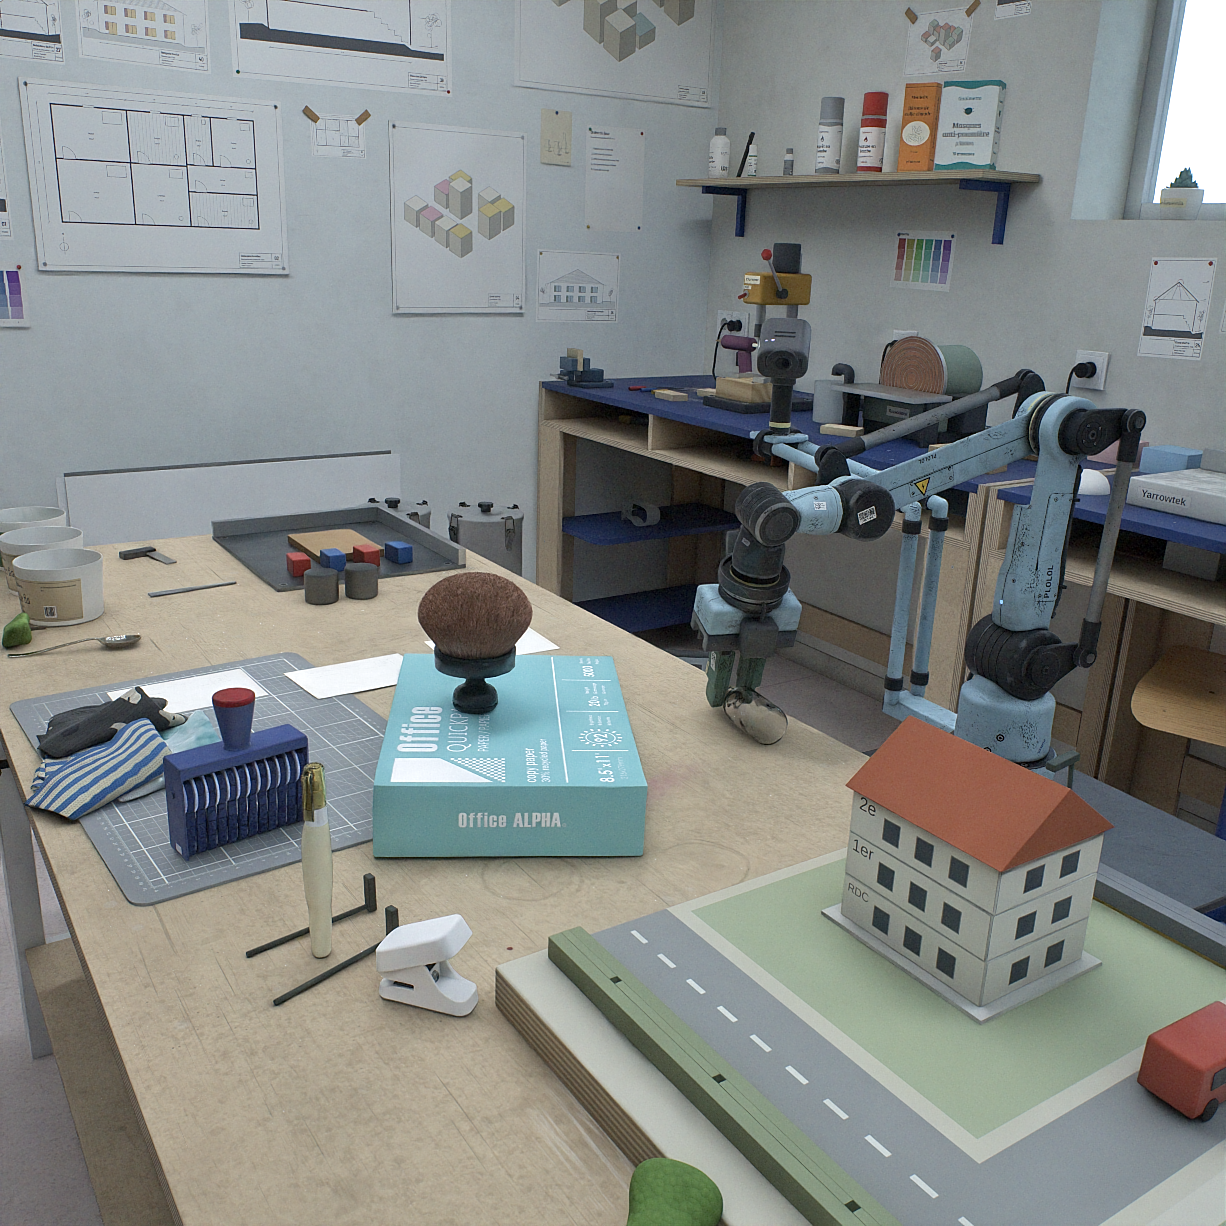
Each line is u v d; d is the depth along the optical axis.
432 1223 0.577
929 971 0.735
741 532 1.113
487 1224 0.578
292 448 3.206
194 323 2.977
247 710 0.888
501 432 3.550
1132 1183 0.579
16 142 2.659
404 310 3.268
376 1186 0.598
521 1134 0.636
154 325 2.926
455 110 3.200
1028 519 1.211
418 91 3.129
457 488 3.520
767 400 3.048
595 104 3.425
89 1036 1.597
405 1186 0.599
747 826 0.982
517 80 3.271
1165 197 2.529
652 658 1.369
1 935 2.153
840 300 3.335
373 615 1.484
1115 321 2.632
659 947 0.757
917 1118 0.617
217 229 2.940
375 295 3.218
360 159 3.095
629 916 0.845
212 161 2.890
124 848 0.906
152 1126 0.632
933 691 2.376
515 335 3.487
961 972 0.712
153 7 2.735
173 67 2.790
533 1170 0.612
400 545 1.699
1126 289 2.599
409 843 0.903
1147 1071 0.634
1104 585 1.212
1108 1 2.565
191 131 2.846
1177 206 2.515
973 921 0.697
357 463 3.115
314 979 0.754
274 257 3.035
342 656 1.338
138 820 0.949
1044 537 1.208
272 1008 0.731
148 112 2.783
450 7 3.115
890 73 3.071
